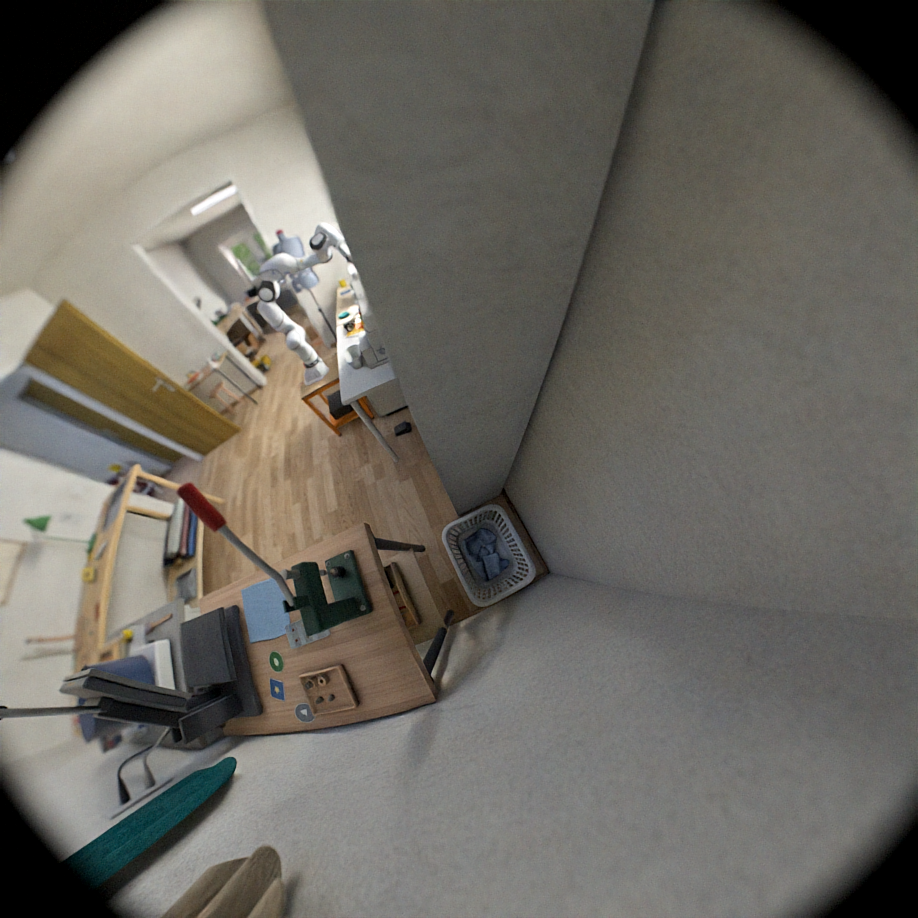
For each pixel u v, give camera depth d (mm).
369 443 1612
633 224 133
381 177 78
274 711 298
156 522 905
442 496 1416
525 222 147
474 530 1313
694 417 200
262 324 3207
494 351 322
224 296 2155
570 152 81
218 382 1645
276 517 1353
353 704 330
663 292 159
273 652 379
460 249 160
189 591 837
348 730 301
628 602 416
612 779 87
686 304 143
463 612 1110
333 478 1489
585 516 581
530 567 990
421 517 1358
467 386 373
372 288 162
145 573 673
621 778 84
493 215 134
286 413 1837
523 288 231
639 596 407
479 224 140
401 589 857
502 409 498
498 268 194
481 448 638
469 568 1211
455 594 1156
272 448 1646
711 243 84
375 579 492
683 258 116
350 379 905
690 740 79
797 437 88
